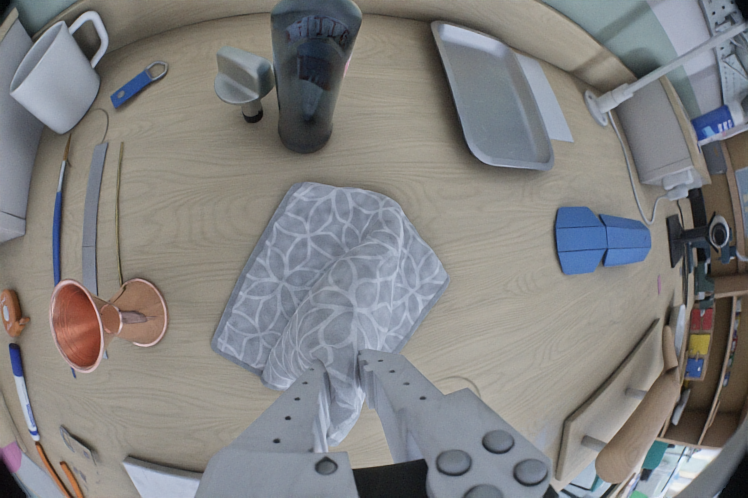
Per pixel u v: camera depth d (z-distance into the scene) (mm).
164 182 159
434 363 193
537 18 219
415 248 188
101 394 115
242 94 138
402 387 75
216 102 177
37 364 86
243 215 173
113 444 106
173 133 165
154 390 135
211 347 151
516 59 251
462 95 237
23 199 97
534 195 244
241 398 154
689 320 619
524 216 236
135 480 96
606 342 258
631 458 119
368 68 215
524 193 240
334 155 196
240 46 188
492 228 223
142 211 152
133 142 154
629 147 361
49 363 96
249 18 194
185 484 113
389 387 75
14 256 91
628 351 278
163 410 133
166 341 145
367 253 142
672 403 150
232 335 157
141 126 157
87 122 138
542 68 298
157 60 164
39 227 112
